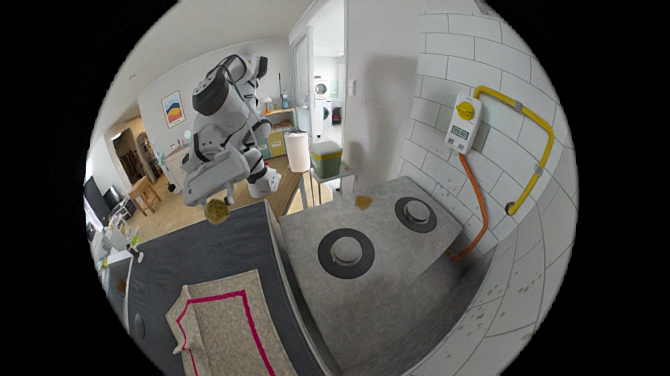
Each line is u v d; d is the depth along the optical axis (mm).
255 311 201
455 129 273
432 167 490
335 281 299
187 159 228
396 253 348
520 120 111
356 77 691
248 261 289
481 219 324
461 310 168
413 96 447
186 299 161
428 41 235
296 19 846
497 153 226
